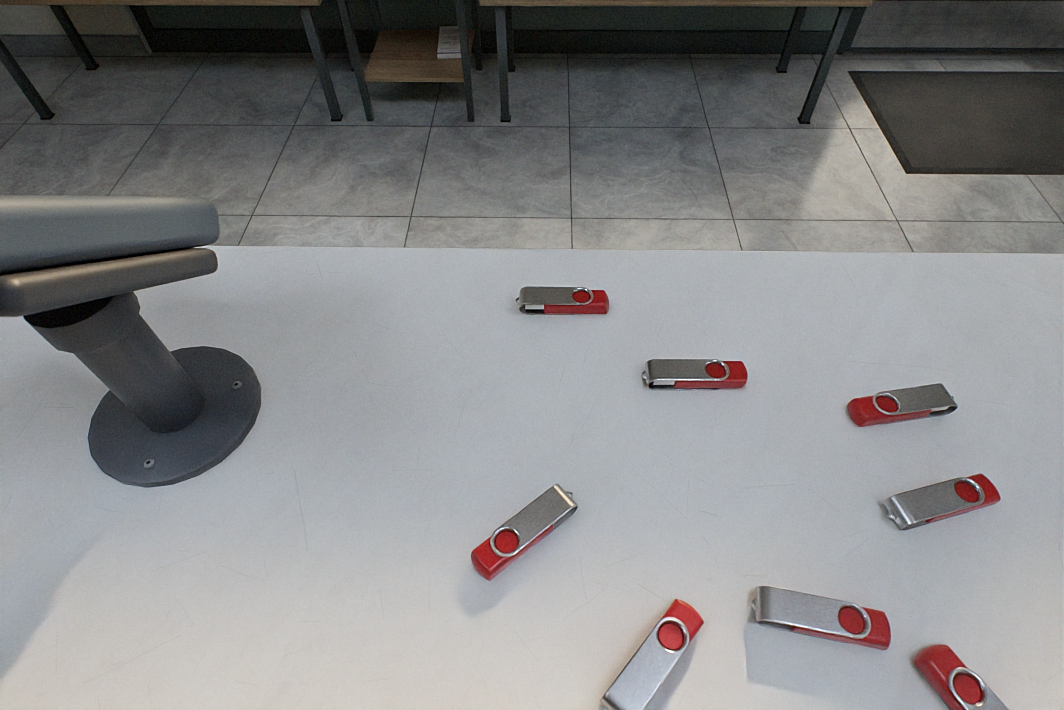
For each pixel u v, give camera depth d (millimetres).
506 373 378
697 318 404
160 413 332
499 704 268
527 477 335
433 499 327
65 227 224
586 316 406
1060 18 2349
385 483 333
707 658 279
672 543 312
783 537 313
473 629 287
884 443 346
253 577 303
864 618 278
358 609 293
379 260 440
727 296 416
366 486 332
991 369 377
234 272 434
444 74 2096
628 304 412
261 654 281
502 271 432
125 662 280
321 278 429
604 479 334
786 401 364
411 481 334
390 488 331
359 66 2037
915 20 2366
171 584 301
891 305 410
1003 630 285
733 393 367
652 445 346
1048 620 288
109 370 298
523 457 342
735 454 342
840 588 297
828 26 2395
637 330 398
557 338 395
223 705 269
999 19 2357
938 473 334
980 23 2370
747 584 299
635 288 421
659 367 365
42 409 364
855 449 344
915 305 410
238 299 418
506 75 2055
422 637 285
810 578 300
